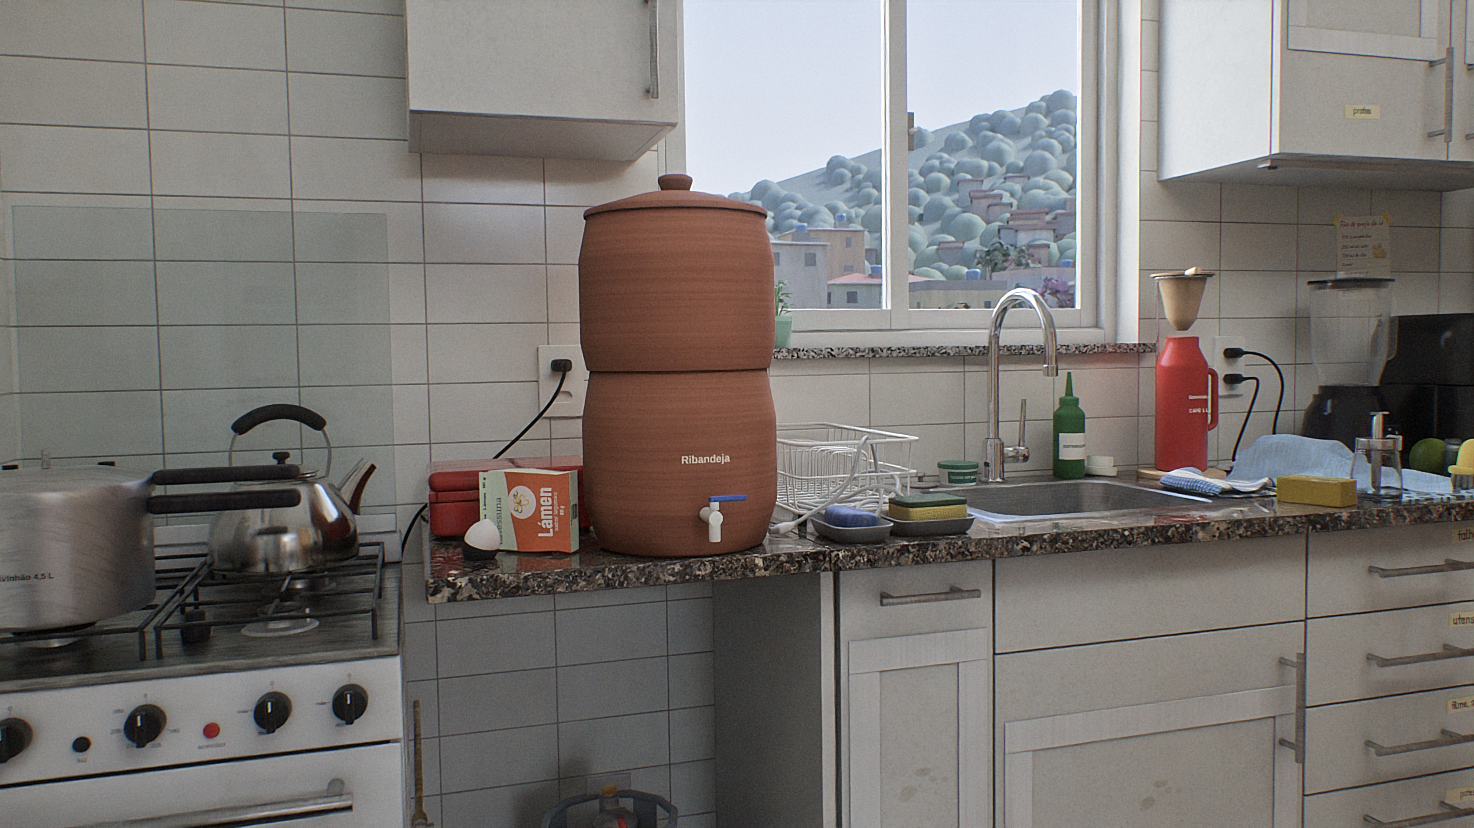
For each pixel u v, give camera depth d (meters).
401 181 1.759
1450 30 1.987
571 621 1.880
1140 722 1.590
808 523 1.595
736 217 1.338
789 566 1.373
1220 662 1.632
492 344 1.816
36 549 1.140
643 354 1.315
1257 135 1.928
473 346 1.806
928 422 2.065
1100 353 2.171
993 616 1.517
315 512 1.461
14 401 1.613
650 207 1.311
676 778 1.951
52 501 1.141
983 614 1.506
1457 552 1.762
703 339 1.311
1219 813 1.646
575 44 1.516
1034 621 1.531
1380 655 1.725
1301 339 2.319
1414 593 1.739
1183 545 1.601
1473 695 1.788
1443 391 2.113
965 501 1.492
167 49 1.649
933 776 1.496
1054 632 1.542
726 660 1.877
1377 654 1.723
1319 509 1.657
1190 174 2.110
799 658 1.518
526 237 1.823
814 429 1.997
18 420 1.616
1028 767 1.537
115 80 1.631
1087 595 1.555
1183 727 1.614
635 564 1.314
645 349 1.313
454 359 1.798
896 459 2.049
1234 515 1.611
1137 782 1.598
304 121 1.711
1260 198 2.268
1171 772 1.615
